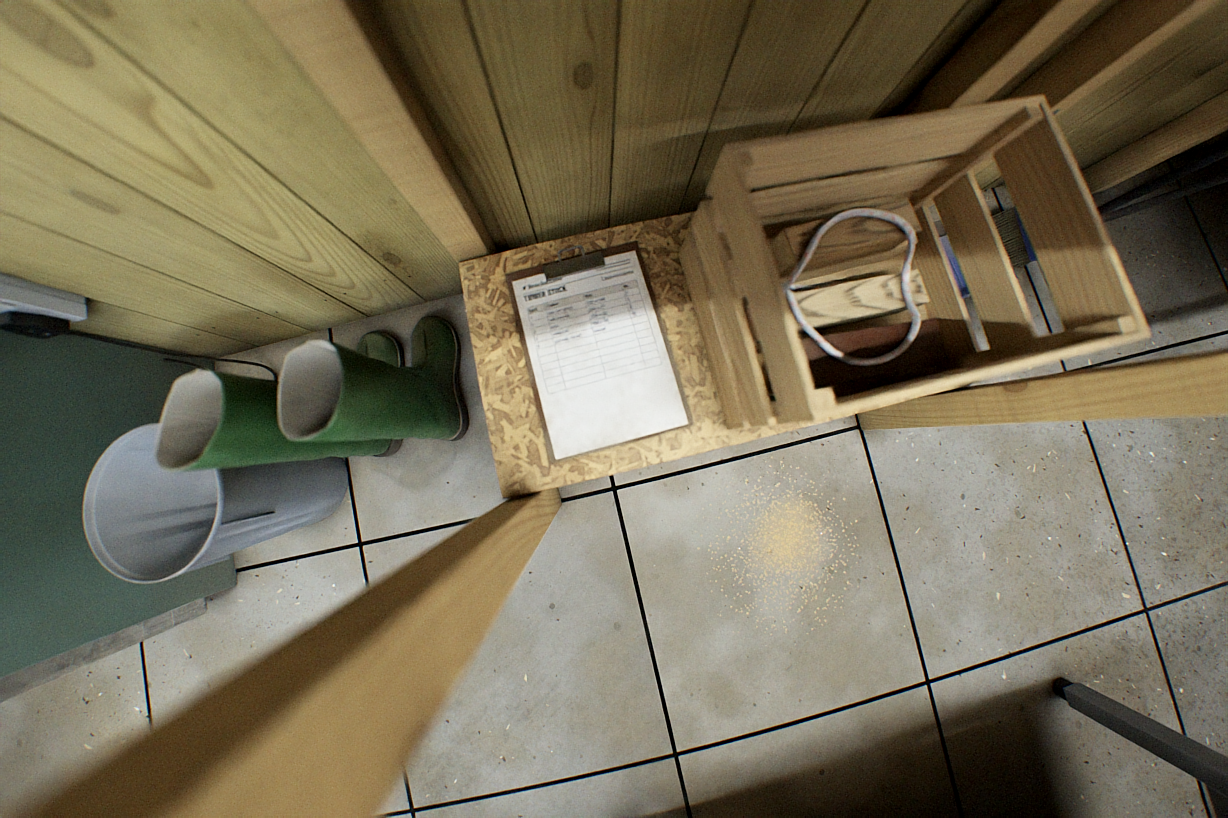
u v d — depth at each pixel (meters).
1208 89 0.534
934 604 0.648
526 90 0.339
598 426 0.471
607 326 0.486
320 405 0.393
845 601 0.651
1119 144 0.661
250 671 0.110
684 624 0.651
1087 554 0.654
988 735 0.618
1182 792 0.599
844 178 0.385
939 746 0.617
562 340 0.485
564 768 0.622
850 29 0.340
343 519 0.679
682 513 0.674
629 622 0.652
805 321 0.409
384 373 0.427
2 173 0.279
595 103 0.371
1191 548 0.651
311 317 0.663
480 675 0.643
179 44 0.235
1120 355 0.700
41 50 0.216
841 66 0.380
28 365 0.448
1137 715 0.524
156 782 0.066
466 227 0.440
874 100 0.439
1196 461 0.672
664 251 0.504
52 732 0.634
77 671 0.648
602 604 0.657
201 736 0.079
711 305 0.435
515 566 0.302
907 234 0.390
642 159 0.470
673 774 0.619
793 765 0.618
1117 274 0.288
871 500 0.672
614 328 0.486
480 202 0.483
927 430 0.686
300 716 0.086
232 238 0.424
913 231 0.385
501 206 0.501
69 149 0.277
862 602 0.650
